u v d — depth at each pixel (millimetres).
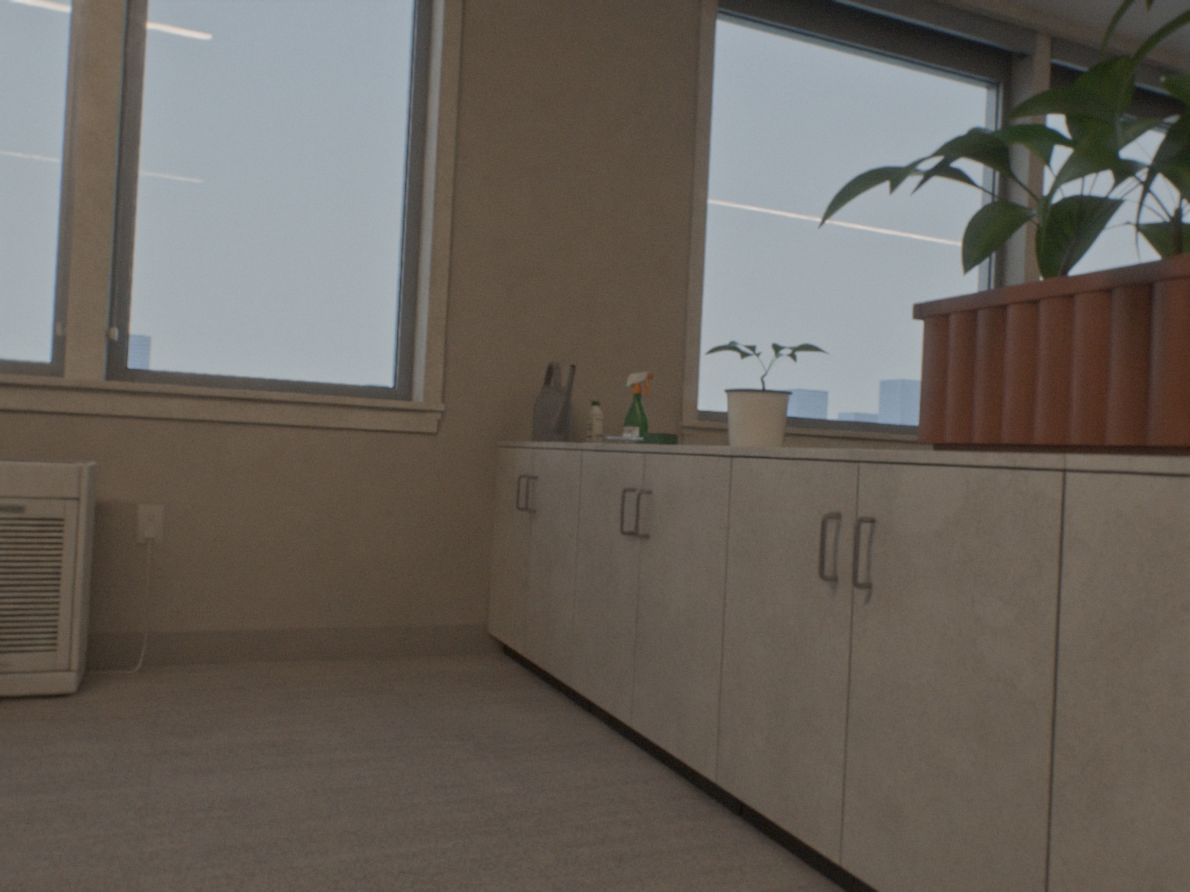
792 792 1614
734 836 1775
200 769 1987
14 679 2408
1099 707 1088
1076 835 1106
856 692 1476
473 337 3226
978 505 1269
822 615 1564
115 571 2808
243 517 2945
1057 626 1148
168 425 2861
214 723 2309
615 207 3427
